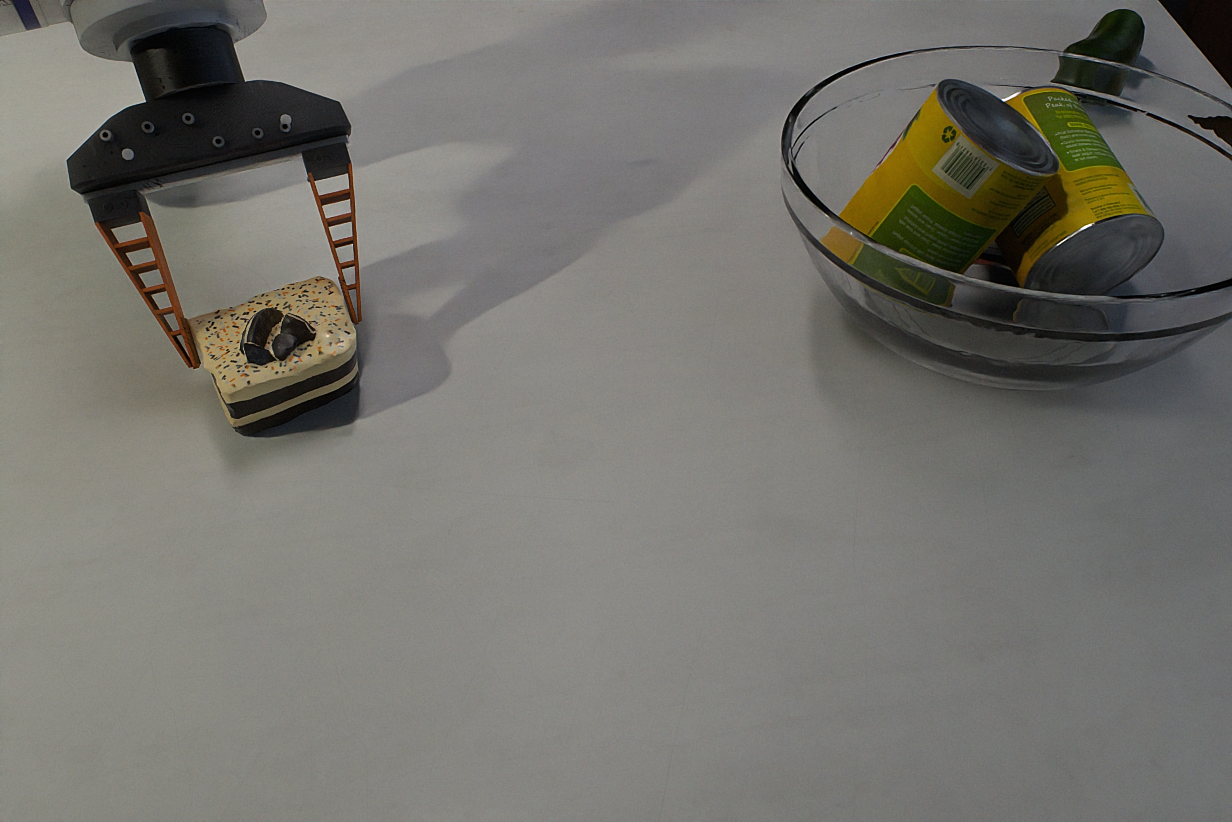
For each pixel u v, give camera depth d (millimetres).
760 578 448
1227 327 569
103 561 465
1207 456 496
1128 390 533
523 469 501
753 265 626
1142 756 382
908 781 377
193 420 534
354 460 509
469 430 523
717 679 411
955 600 437
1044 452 501
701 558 457
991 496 480
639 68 840
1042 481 487
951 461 498
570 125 768
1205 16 1057
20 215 692
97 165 497
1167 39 855
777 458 502
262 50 886
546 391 544
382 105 801
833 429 517
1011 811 368
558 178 710
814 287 607
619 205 682
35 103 820
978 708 398
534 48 875
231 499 491
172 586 453
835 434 514
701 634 427
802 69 830
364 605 443
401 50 879
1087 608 432
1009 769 379
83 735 400
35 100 824
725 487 489
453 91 817
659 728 396
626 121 771
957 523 469
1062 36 865
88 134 778
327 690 412
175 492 496
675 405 533
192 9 496
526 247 647
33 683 418
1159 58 829
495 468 502
